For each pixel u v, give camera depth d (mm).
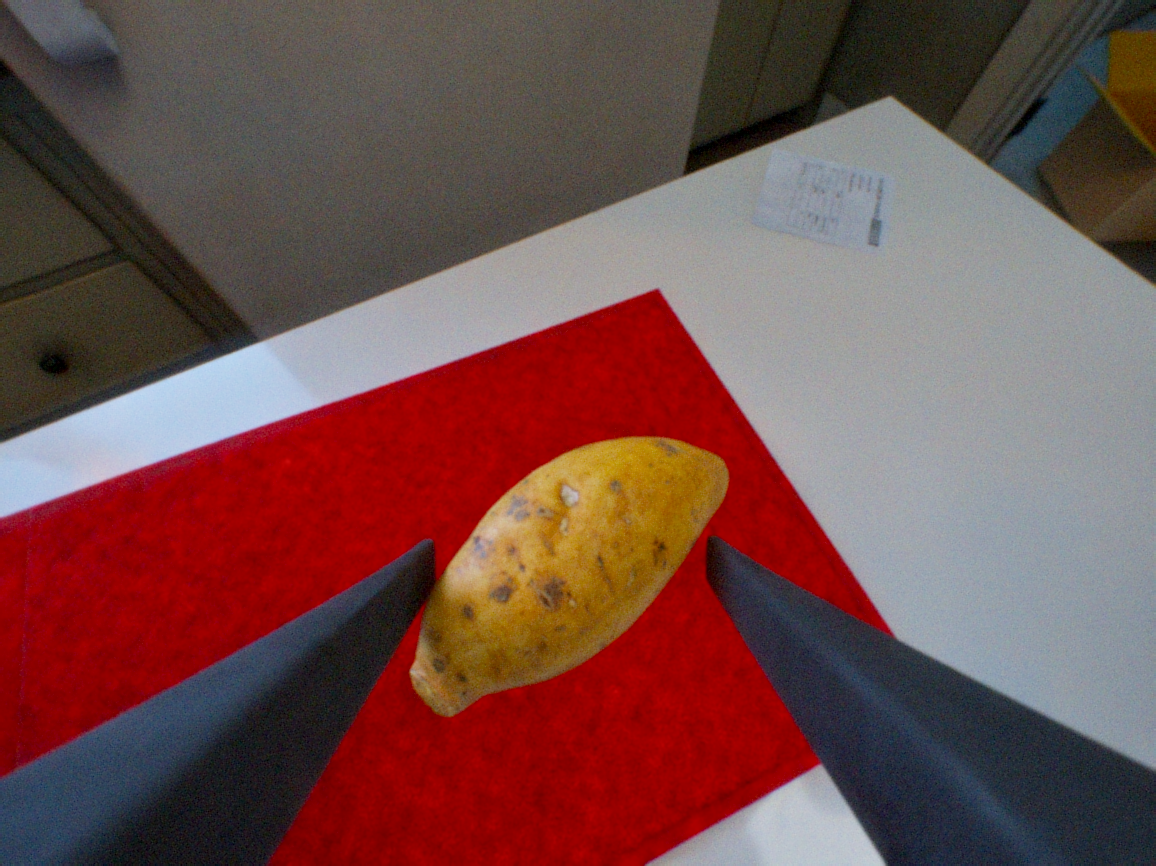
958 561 322
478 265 434
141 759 58
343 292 729
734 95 1374
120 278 758
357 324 406
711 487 155
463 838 256
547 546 131
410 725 278
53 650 296
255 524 329
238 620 303
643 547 136
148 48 433
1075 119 1662
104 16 406
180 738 62
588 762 271
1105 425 365
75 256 706
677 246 444
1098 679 292
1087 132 1395
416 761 271
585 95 680
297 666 79
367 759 271
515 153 695
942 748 59
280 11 458
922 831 60
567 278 428
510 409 367
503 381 377
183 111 478
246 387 380
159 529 328
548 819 260
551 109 671
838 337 400
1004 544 326
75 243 695
